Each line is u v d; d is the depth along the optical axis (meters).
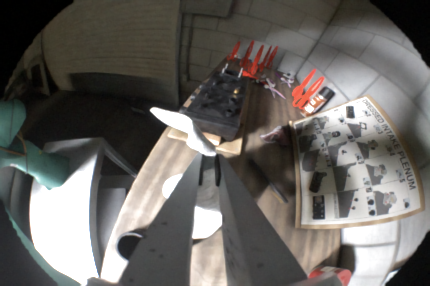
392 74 0.199
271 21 0.649
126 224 0.219
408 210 0.096
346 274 0.140
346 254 0.227
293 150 0.421
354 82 0.397
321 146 0.359
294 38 0.728
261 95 0.607
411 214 0.084
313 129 0.412
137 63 1.102
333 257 0.236
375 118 0.248
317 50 0.697
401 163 0.155
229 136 0.355
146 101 1.371
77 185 0.337
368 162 0.228
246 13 0.628
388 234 0.141
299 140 0.436
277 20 0.629
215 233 0.251
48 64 0.874
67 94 1.423
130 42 0.873
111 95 1.548
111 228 0.606
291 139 0.468
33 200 0.215
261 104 0.557
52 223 0.218
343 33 0.401
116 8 0.487
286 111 0.573
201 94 0.380
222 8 0.565
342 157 0.291
